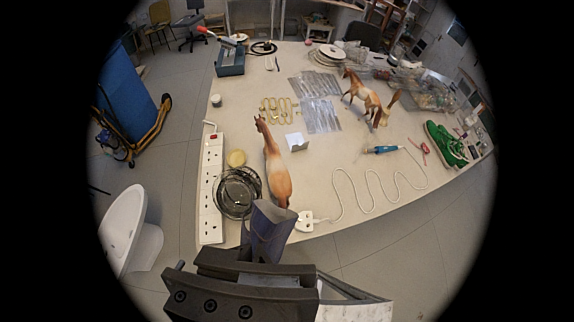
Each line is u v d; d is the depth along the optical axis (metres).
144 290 0.645
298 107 0.579
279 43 0.833
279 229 0.191
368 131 0.571
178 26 1.678
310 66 0.739
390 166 0.505
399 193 0.453
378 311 0.267
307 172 0.454
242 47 0.626
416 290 0.874
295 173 0.448
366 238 1.084
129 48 1.640
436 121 0.716
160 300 0.654
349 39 1.270
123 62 0.684
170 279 0.066
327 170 0.466
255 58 0.720
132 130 0.976
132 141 1.042
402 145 0.565
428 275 0.933
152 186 1.036
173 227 0.932
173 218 0.962
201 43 2.214
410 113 0.689
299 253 0.991
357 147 0.525
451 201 1.333
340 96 0.650
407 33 2.722
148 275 0.714
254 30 2.523
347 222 0.396
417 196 0.460
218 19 2.306
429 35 2.479
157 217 0.935
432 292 0.847
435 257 1.015
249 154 0.458
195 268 0.836
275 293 0.071
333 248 1.030
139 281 0.664
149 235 0.731
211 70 1.829
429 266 0.975
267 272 0.084
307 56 0.789
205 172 0.383
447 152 0.526
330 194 0.430
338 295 0.871
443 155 0.550
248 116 0.528
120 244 0.560
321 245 1.033
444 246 1.067
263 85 0.619
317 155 0.487
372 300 0.309
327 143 0.515
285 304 0.068
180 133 1.316
